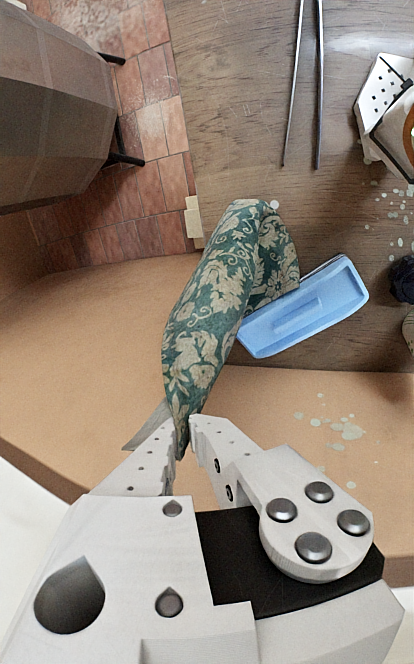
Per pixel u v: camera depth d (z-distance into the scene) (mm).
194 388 115
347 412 230
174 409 102
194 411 113
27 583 114
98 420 279
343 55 107
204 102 163
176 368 119
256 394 280
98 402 307
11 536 148
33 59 269
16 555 134
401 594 82
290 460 52
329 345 267
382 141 105
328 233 201
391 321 224
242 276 158
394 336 232
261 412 256
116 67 624
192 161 199
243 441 80
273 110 153
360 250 198
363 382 260
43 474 212
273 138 168
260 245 228
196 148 190
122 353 407
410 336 198
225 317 139
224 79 146
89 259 1224
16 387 361
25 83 281
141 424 266
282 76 133
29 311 748
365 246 194
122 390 323
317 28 98
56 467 221
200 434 91
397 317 219
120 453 233
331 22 92
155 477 62
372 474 166
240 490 53
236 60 133
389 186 157
